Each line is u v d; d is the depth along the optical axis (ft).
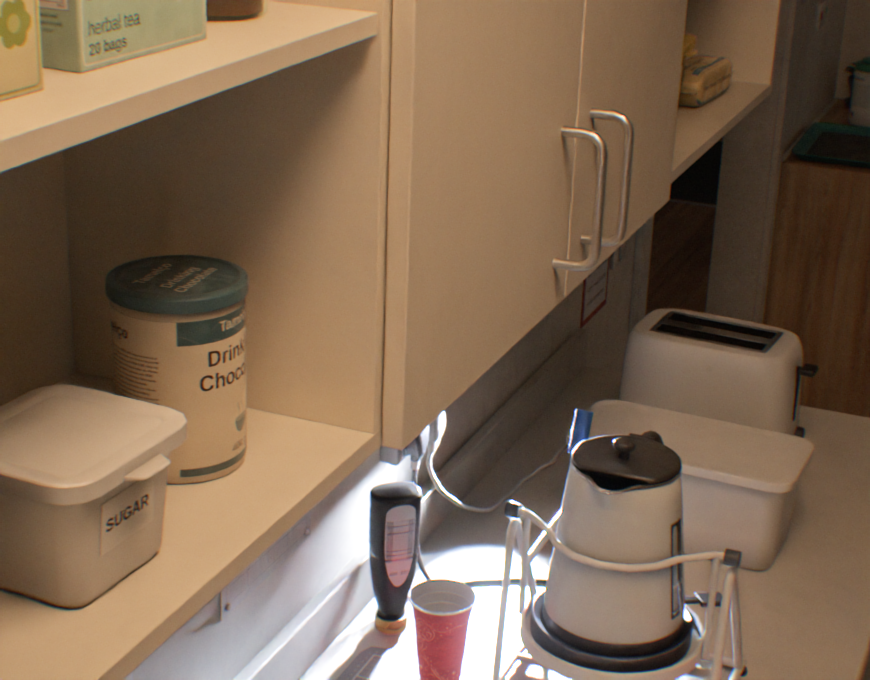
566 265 4.955
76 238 4.185
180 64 3.018
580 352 9.077
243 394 3.764
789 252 14.607
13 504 3.116
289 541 5.971
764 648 6.435
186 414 3.648
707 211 22.959
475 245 4.284
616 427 7.285
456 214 4.109
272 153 3.870
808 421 8.596
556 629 5.729
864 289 14.444
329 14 3.592
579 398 8.786
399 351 3.946
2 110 2.622
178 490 3.689
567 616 5.669
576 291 9.050
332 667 6.199
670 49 5.901
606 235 5.509
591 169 5.197
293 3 3.719
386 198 3.834
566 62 4.755
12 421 3.286
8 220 3.946
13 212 3.959
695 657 5.704
